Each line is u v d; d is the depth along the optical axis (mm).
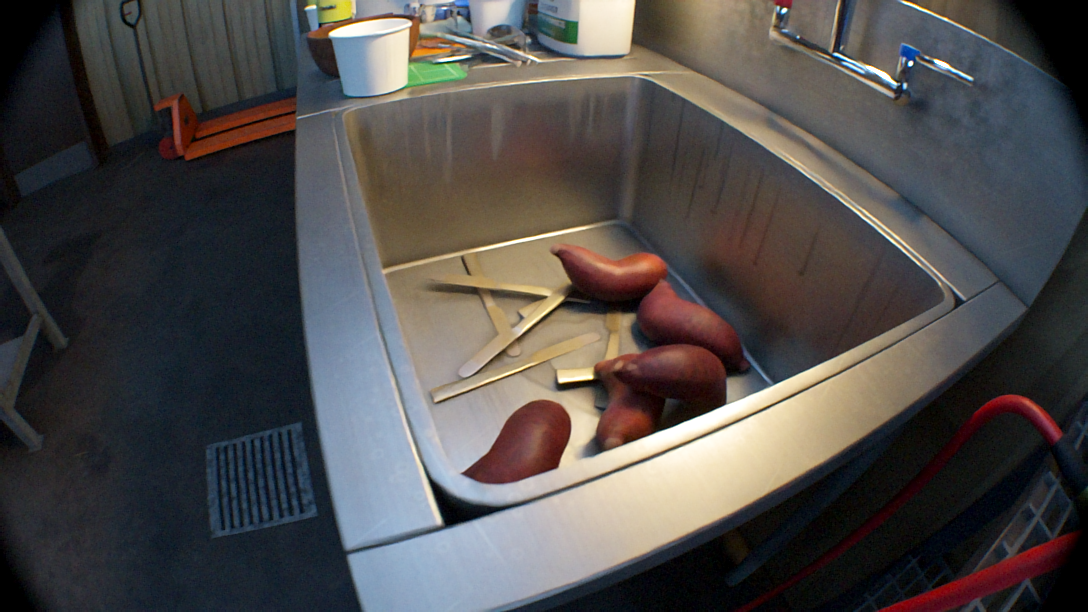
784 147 558
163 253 1872
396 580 206
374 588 202
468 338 710
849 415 274
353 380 289
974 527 429
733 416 276
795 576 629
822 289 535
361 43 572
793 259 568
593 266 717
